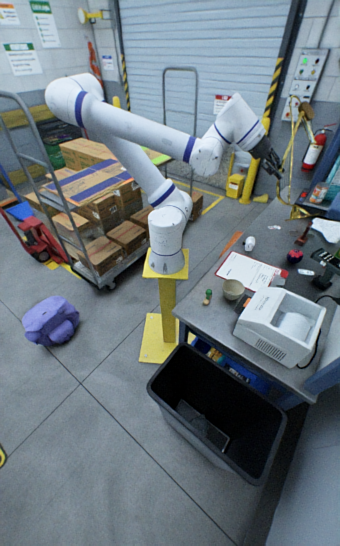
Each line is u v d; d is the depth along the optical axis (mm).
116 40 3394
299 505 843
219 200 3422
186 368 1189
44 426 1459
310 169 2750
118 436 1416
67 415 1500
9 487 1263
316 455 919
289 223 1423
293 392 774
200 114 3236
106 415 1496
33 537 1134
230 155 3249
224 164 3387
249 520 1162
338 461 771
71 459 1342
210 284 1084
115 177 1680
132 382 1637
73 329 1861
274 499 1045
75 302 2142
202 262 2492
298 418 1300
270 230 1375
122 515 1182
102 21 3351
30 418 1491
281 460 1206
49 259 2567
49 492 1246
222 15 2469
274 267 1152
